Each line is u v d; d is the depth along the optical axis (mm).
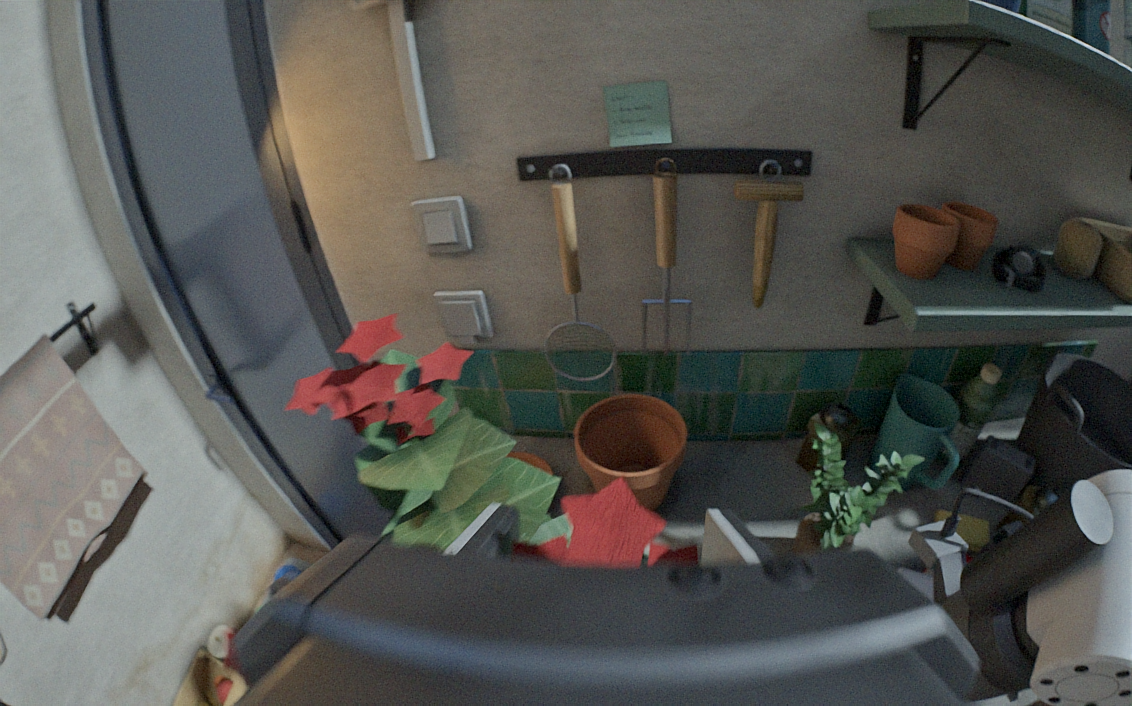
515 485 188
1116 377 440
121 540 697
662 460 674
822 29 396
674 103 474
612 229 572
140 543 764
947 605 194
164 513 887
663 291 613
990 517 499
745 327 628
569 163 525
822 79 429
